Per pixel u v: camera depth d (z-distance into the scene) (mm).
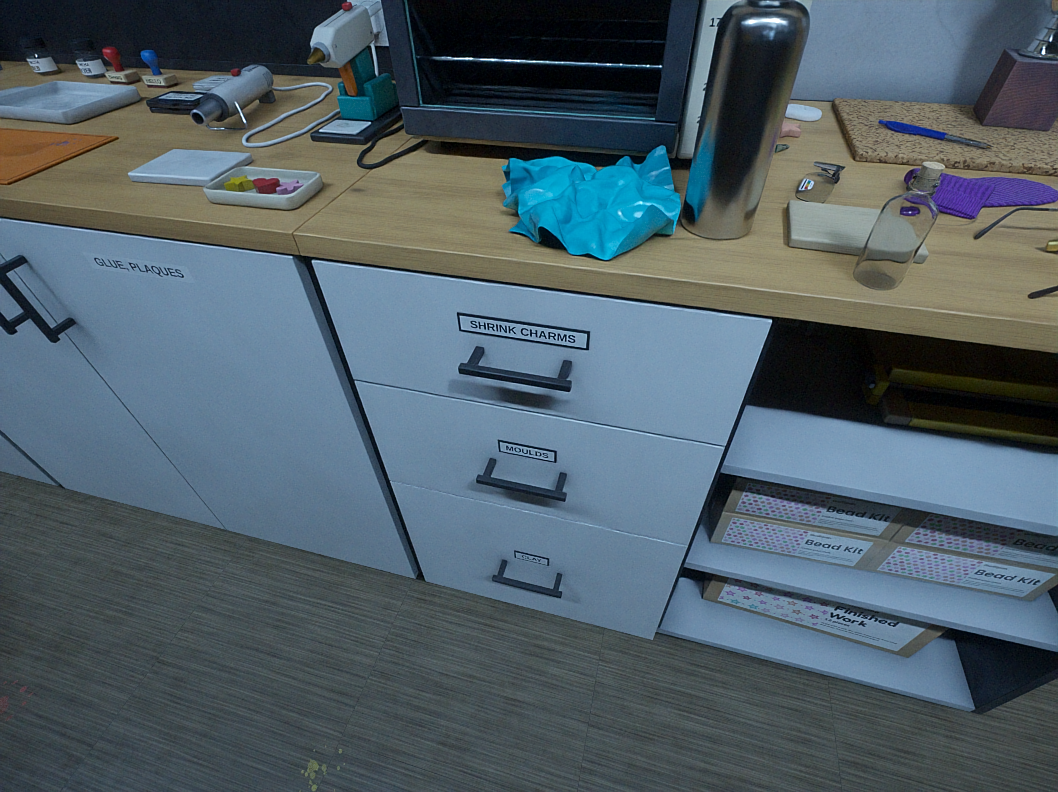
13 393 1011
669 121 588
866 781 928
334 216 579
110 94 946
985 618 777
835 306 451
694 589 1078
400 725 1006
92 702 1045
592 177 559
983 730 981
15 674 1086
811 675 1055
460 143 741
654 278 478
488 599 1182
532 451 703
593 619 1026
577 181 546
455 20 731
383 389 698
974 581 792
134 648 1119
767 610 1014
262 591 1206
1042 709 1003
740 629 1018
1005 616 779
